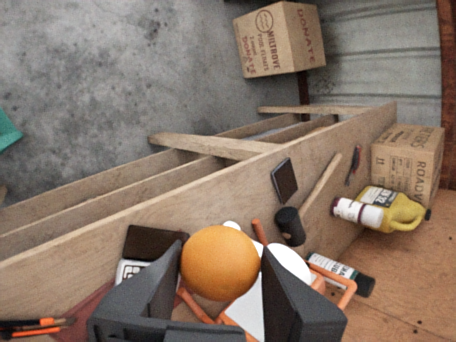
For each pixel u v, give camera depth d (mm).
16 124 916
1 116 768
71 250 344
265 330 136
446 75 1076
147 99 1295
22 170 963
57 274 333
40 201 797
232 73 1611
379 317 660
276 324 118
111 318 83
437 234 932
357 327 651
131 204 745
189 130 1489
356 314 696
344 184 861
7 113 882
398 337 575
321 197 768
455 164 1318
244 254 144
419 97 1410
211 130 1587
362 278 633
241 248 146
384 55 1498
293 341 97
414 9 1213
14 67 861
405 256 873
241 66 1647
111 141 1216
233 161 970
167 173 806
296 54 1344
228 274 137
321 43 1486
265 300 144
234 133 1315
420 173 837
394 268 833
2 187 854
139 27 1184
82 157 1136
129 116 1252
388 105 1068
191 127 1494
